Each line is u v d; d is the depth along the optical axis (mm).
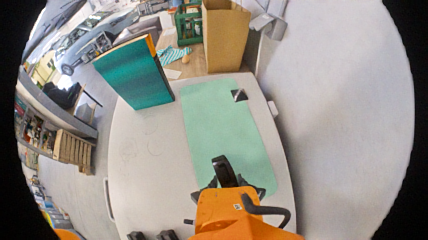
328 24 127
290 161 383
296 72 307
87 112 1088
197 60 626
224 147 304
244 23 348
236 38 413
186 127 328
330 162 190
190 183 259
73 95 715
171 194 241
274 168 277
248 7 456
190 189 251
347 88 137
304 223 215
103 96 1429
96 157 955
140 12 3610
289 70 339
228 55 493
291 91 353
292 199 227
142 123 332
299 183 312
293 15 224
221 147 304
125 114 344
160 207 219
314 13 148
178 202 232
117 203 197
